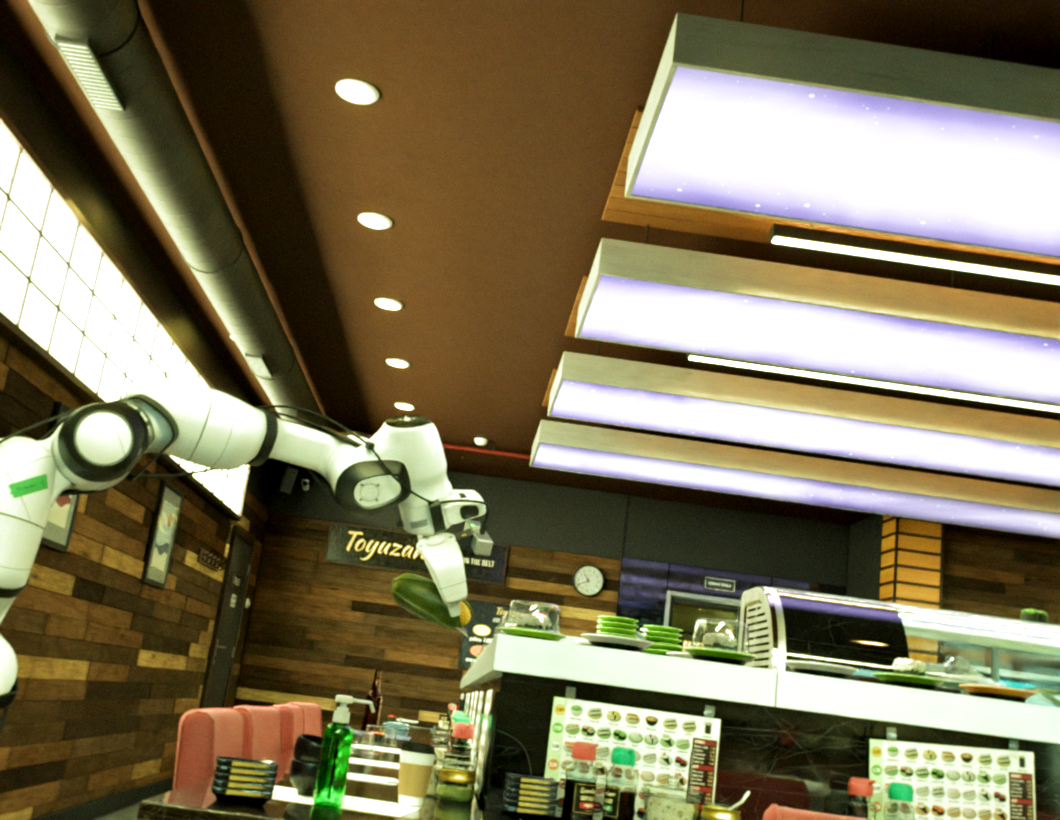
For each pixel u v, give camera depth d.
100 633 6.108
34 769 5.394
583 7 3.451
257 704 10.201
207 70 4.101
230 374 8.302
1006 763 2.218
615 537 10.777
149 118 3.838
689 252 4.762
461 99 4.074
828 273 4.780
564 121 4.134
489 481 10.829
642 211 4.746
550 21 3.543
